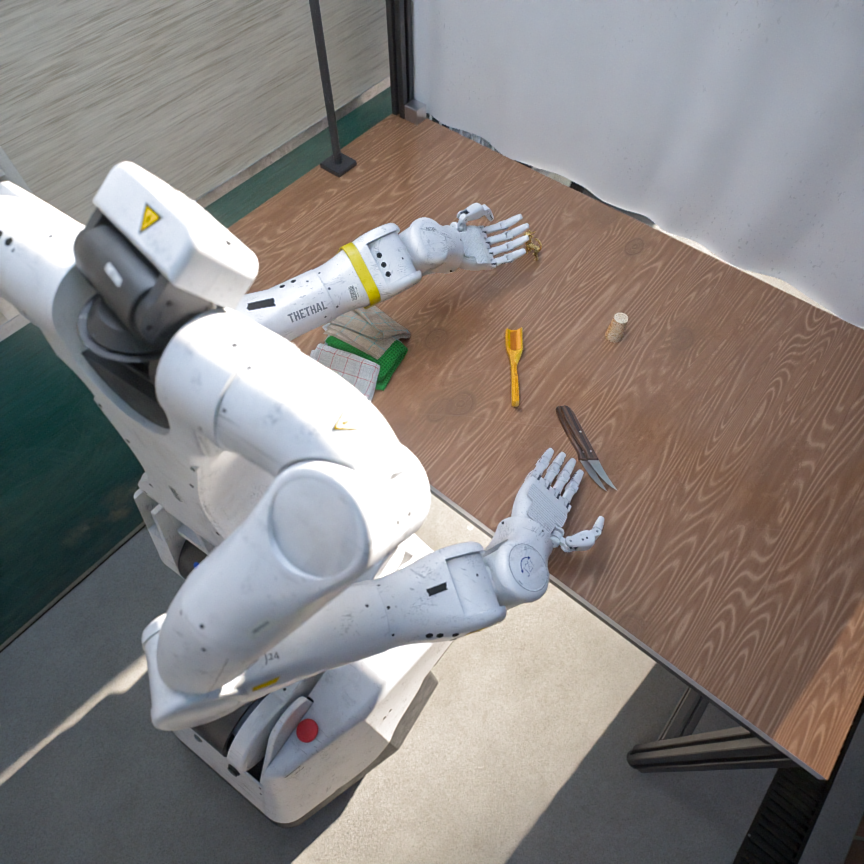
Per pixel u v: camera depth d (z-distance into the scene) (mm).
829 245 1059
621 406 1021
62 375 1232
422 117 1429
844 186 983
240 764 1042
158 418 536
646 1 978
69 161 1008
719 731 996
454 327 1112
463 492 941
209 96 1139
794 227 1074
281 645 576
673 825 1353
